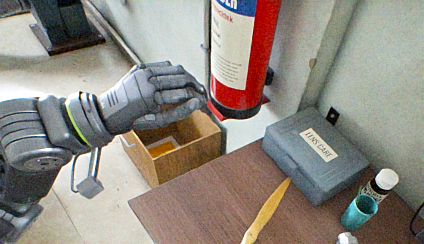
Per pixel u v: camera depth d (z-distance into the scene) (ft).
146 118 1.095
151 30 4.593
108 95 1.081
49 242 4.208
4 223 1.578
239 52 2.023
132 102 1.057
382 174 2.029
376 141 2.338
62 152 1.108
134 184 4.839
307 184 2.107
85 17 5.863
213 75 2.325
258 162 2.288
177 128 5.407
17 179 1.263
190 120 4.714
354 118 2.393
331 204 2.222
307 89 2.363
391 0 1.751
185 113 1.082
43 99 1.032
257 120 3.082
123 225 4.497
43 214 4.374
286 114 2.662
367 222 2.202
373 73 2.071
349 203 2.253
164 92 1.058
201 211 2.021
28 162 1.077
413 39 1.764
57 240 4.239
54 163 1.162
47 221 4.338
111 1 5.306
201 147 4.092
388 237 2.172
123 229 4.469
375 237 2.154
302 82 2.312
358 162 2.154
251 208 2.095
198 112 4.313
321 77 2.351
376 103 2.170
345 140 2.233
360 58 2.091
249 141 3.435
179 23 3.817
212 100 2.527
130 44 5.652
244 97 2.366
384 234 2.178
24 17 6.164
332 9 1.819
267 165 2.289
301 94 2.387
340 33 2.055
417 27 1.715
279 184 2.227
